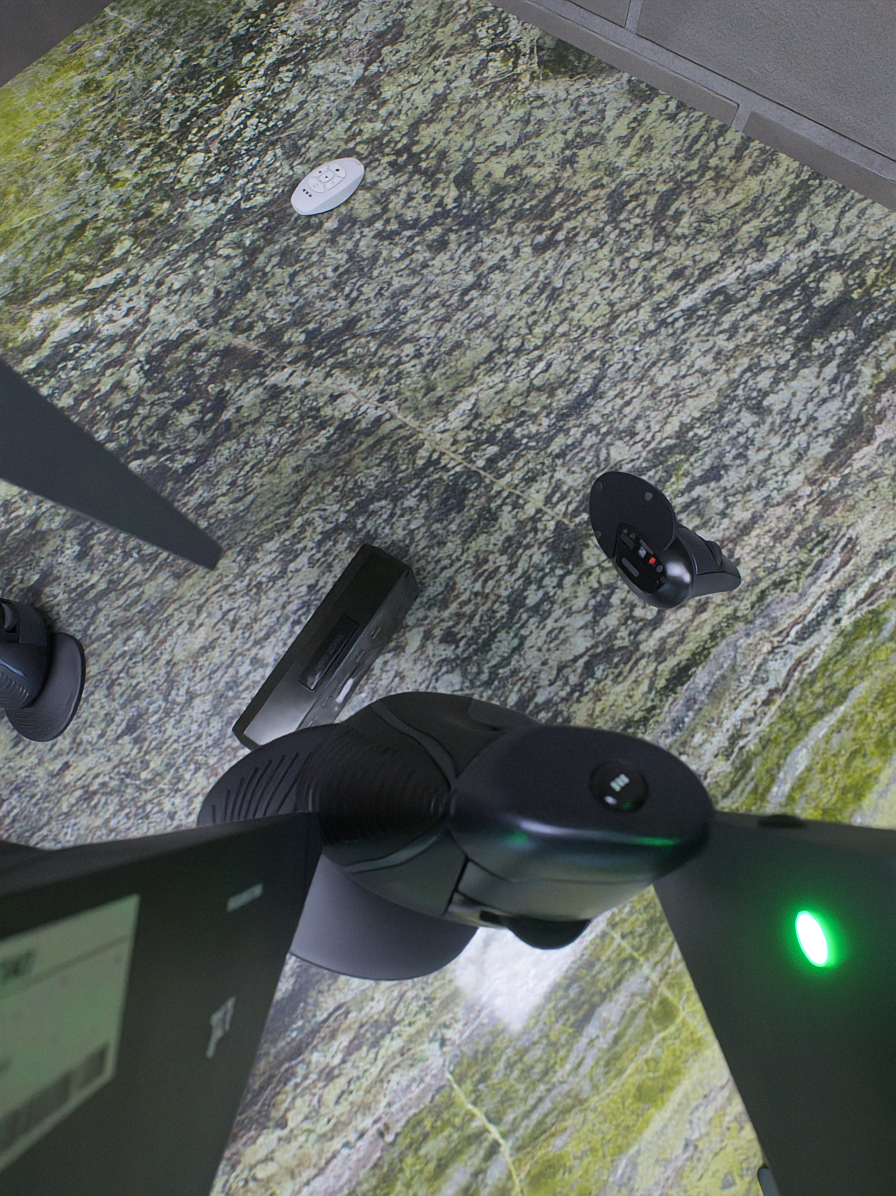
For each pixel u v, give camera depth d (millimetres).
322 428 431
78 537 417
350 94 521
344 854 117
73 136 524
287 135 511
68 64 549
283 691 311
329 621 320
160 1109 57
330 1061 324
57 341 464
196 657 389
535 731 97
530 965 332
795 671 368
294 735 149
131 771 372
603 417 423
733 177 475
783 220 462
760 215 464
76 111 532
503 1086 317
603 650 378
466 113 508
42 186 509
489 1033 324
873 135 501
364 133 507
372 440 427
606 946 333
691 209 469
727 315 441
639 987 327
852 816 345
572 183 482
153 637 395
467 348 444
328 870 135
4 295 479
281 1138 316
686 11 520
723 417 418
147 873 56
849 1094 51
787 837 60
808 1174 58
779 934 62
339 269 469
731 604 382
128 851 61
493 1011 327
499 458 418
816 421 414
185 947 63
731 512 399
